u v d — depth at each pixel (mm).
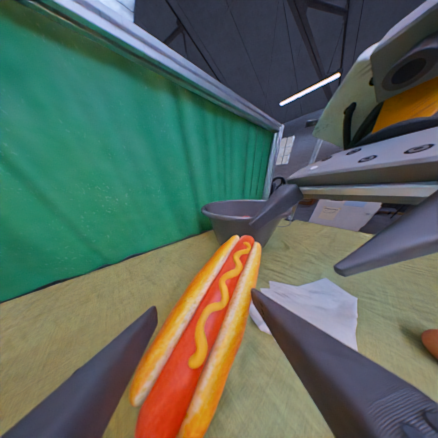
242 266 103
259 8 2760
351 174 79
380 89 71
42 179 249
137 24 3561
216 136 468
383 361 175
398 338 199
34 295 300
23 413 143
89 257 371
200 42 3592
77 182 293
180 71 284
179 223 539
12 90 201
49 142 245
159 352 56
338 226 1868
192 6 2978
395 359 176
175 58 270
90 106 257
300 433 127
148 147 345
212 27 3235
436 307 245
